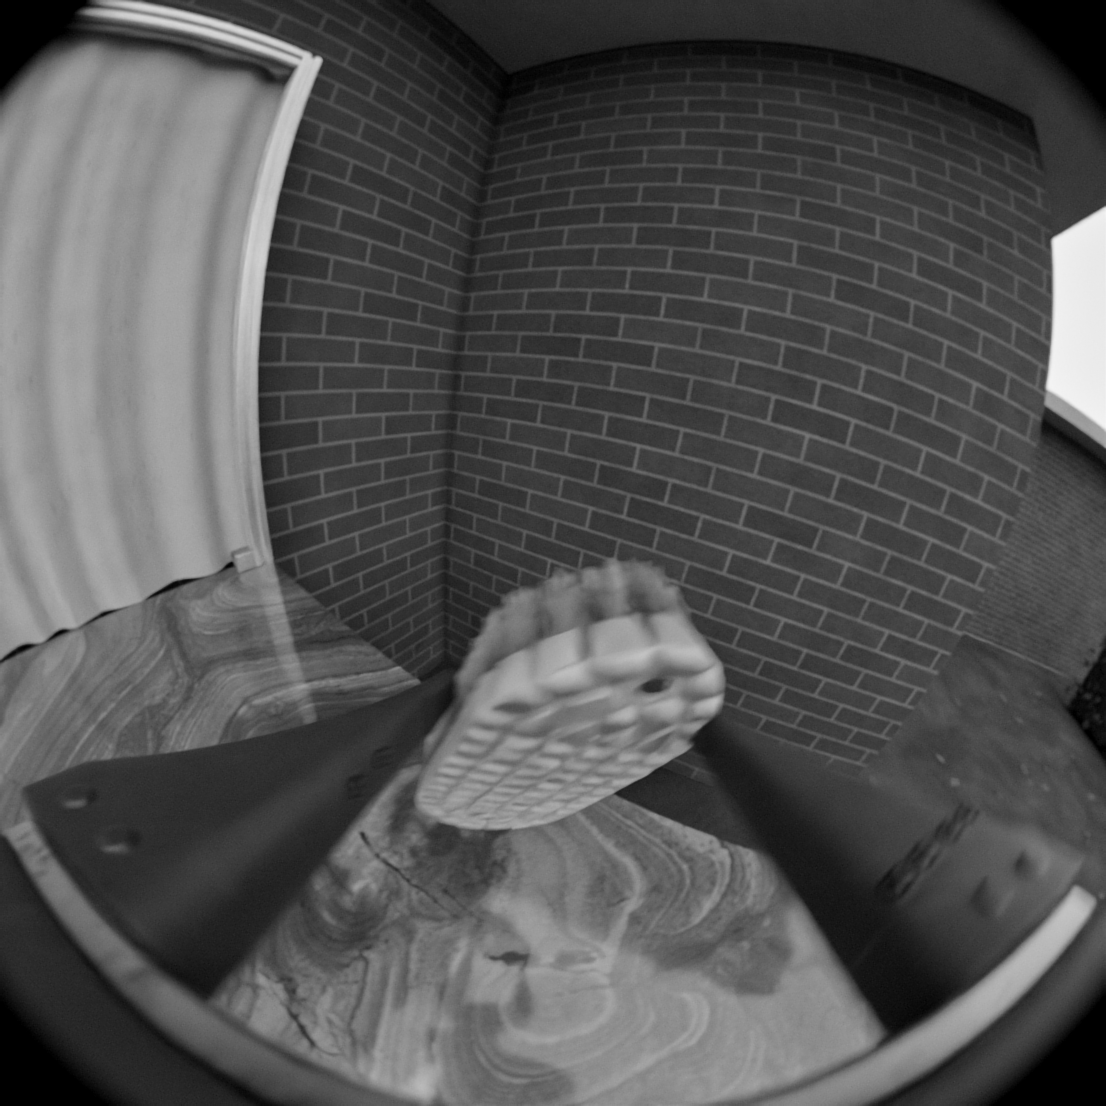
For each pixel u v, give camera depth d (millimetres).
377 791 56
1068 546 1438
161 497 433
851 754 826
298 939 140
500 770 93
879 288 499
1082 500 1237
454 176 742
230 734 285
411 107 501
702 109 488
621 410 909
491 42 460
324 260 591
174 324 341
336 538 921
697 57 397
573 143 675
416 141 582
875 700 760
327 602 947
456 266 927
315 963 128
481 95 616
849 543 720
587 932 194
